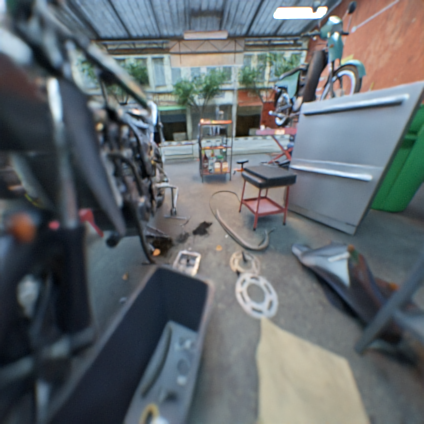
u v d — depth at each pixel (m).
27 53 0.230
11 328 0.261
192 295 0.539
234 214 1.470
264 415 0.399
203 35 3.544
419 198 1.572
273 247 1.026
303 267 0.865
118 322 0.398
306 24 3.822
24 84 0.185
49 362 0.316
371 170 0.893
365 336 0.494
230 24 3.700
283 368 0.500
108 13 3.174
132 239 1.192
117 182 0.710
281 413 0.416
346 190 1.016
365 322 0.608
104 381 0.361
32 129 0.195
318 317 0.633
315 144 1.115
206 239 1.143
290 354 0.530
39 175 0.446
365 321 0.554
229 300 0.717
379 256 0.909
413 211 1.348
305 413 0.419
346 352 0.530
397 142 0.802
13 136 0.178
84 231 0.359
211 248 1.050
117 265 0.954
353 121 0.913
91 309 0.372
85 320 0.353
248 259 0.941
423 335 0.363
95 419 0.341
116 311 0.698
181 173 3.200
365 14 2.796
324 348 0.543
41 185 0.460
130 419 0.424
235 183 2.369
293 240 1.080
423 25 2.116
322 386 0.460
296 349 0.541
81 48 0.347
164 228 1.311
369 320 0.553
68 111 0.267
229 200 1.783
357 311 0.584
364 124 0.876
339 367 0.495
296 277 0.809
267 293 0.728
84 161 0.310
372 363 0.503
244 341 0.573
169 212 1.582
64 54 0.340
